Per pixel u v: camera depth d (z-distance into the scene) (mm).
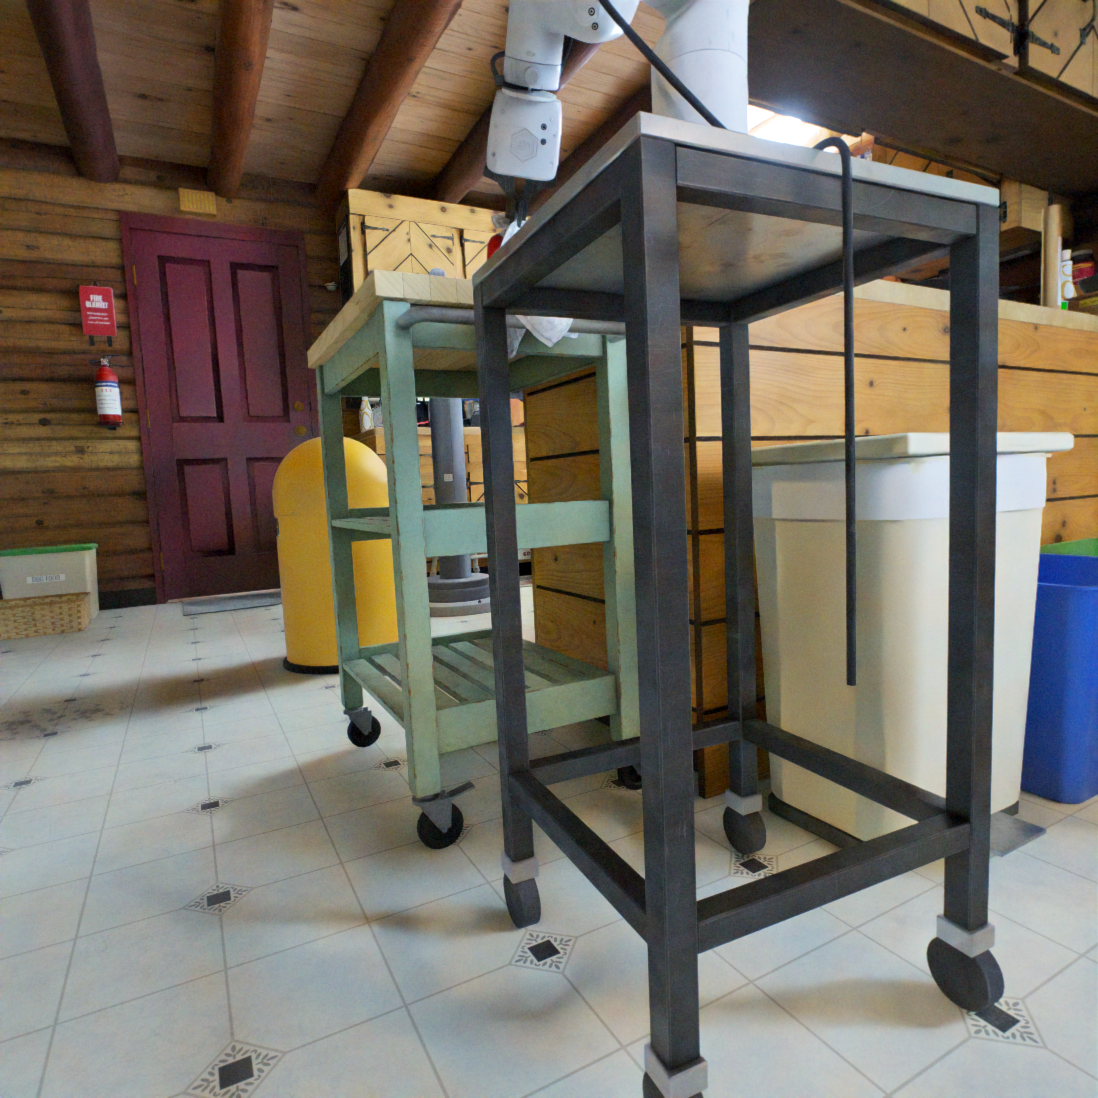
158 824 1174
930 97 1672
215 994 759
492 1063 651
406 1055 665
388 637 2233
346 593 1444
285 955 821
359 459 2161
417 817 1160
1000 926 809
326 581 2113
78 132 3068
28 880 1010
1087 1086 591
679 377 487
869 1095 596
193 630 2972
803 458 946
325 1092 626
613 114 3461
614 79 3156
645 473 489
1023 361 1554
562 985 751
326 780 1329
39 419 3505
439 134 3575
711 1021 690
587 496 1432
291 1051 675
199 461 3869
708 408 1125
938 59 1516
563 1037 679
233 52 2587
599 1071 637
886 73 1564
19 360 3449
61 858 1071
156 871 1022
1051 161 2052
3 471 3460
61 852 1090
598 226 549
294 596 2144
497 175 1000
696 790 1213
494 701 1077
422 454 3807
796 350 1216
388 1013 721
